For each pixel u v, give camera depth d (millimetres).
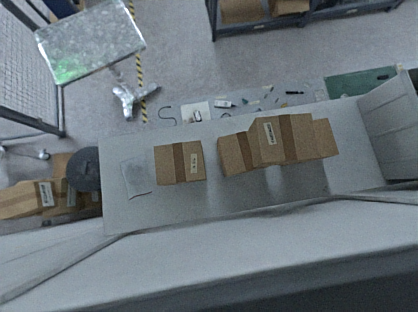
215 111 1333
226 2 2372
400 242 193
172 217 491
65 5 2180
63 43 1408
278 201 498
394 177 478
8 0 1833
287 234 277
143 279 209
